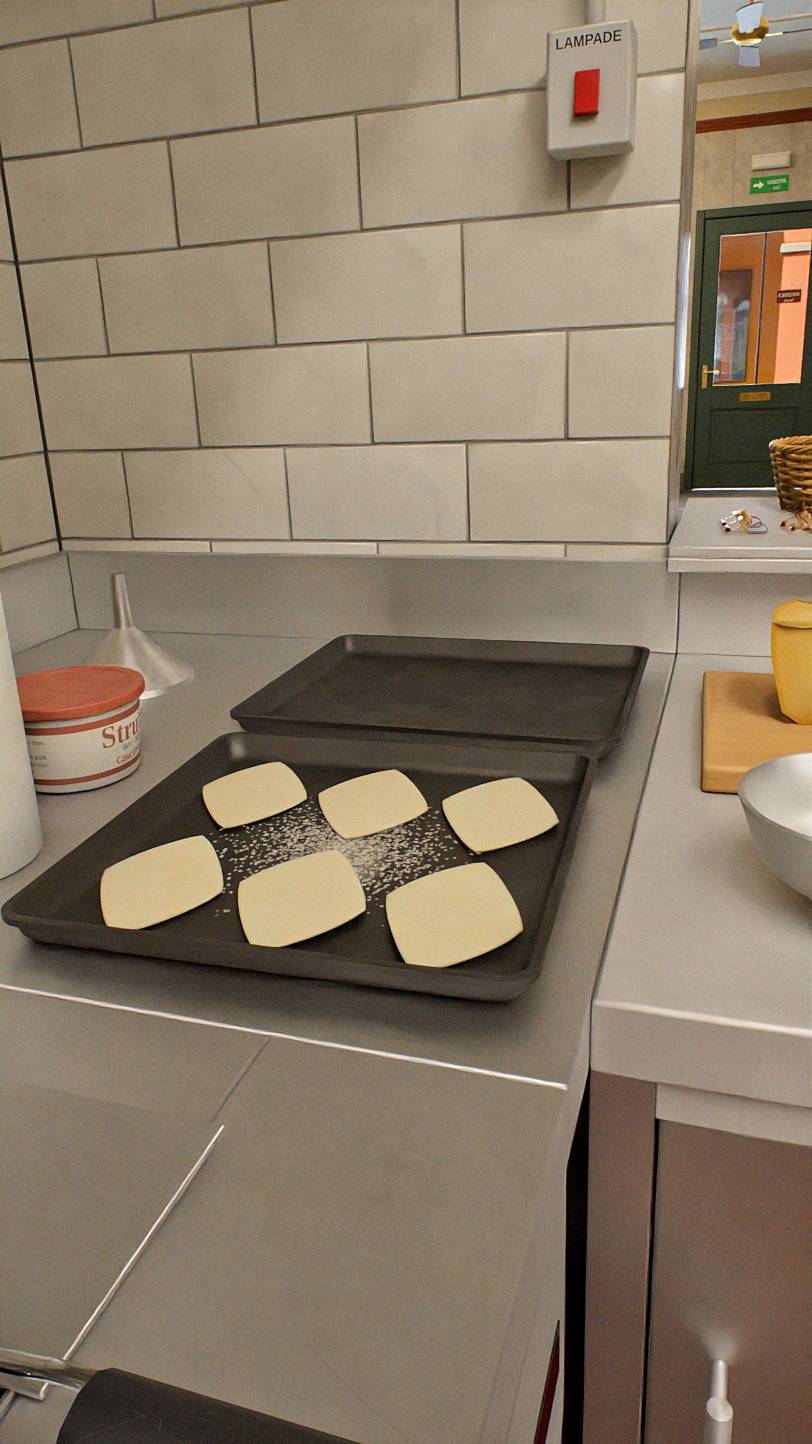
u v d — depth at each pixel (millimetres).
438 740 746
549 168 898
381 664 976
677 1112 460
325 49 925
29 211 1068
